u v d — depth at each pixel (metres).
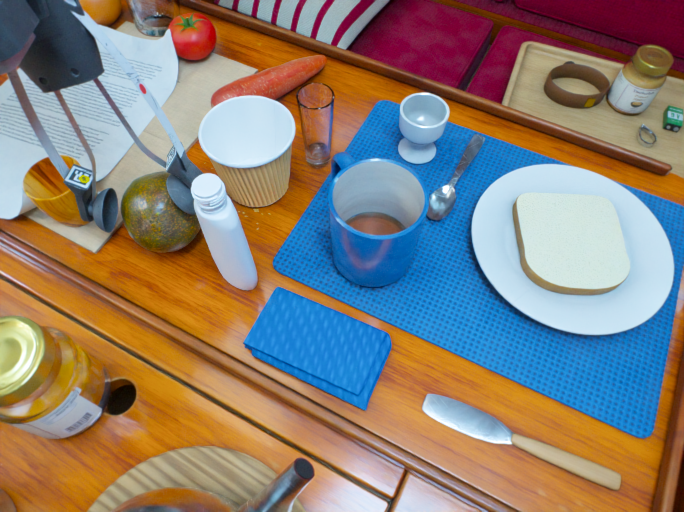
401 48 1.087
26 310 0.466
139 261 0.493
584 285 0.454
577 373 0.434
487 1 1.181
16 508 0.383
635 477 0.394
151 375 0.435
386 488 0.391
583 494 0.388
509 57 1.088
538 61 0.972
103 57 0.638
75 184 0.423
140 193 0.440
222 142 0.512
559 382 0.430
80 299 0.472
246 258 0.428
